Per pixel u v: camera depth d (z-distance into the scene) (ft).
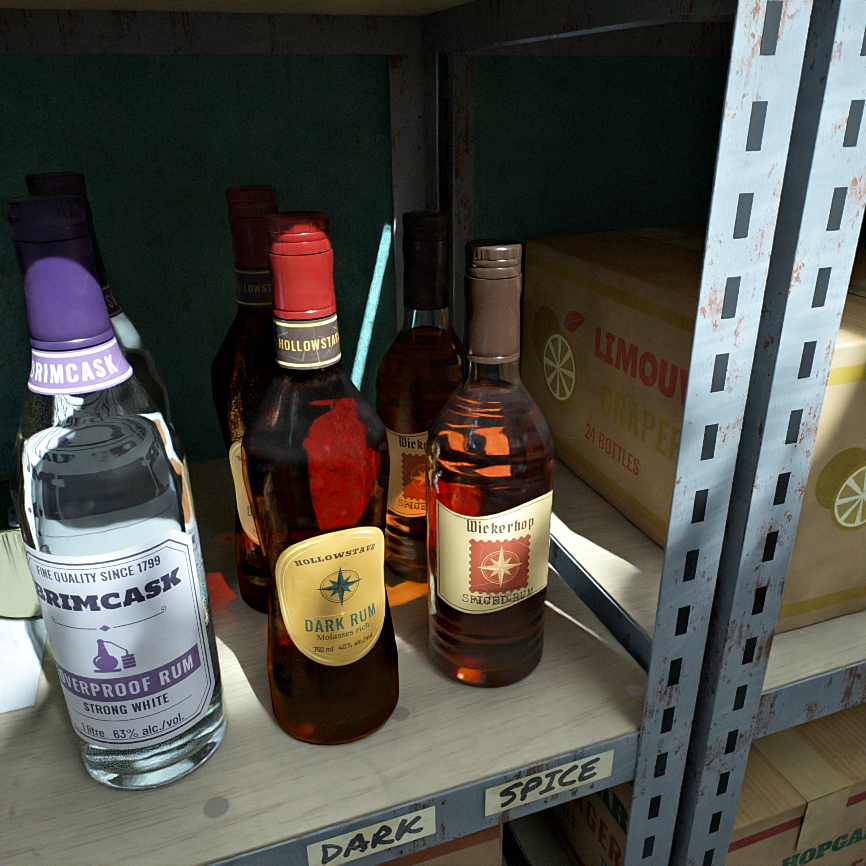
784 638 1.791
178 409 2.634
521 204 2.775
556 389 2.607
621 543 2.176
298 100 2.389
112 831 1.340
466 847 1.937
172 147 2.319
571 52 2.595
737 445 1.313
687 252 2.376
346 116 2.455
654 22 1.448
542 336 2.648
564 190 2.811
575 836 2.749
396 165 2.548
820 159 1.144
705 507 1.343
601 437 2.367
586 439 2.460
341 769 1.458
